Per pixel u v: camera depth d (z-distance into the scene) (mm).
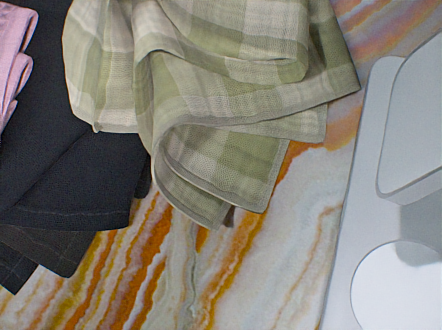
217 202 405
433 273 389
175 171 402
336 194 413
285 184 414
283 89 415
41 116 403
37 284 398
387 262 391
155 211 409
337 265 389
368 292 386
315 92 417
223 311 394
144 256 402
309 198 412
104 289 397
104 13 379
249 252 403
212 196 405
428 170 355
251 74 407
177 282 398
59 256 400
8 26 397
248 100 408
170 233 406
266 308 395
